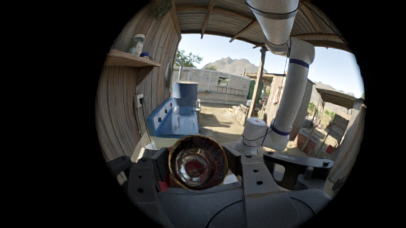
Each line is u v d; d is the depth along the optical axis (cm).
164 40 53.3
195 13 55.8
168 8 14.6
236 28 103.3
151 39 31.0
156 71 62.2
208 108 412.4
